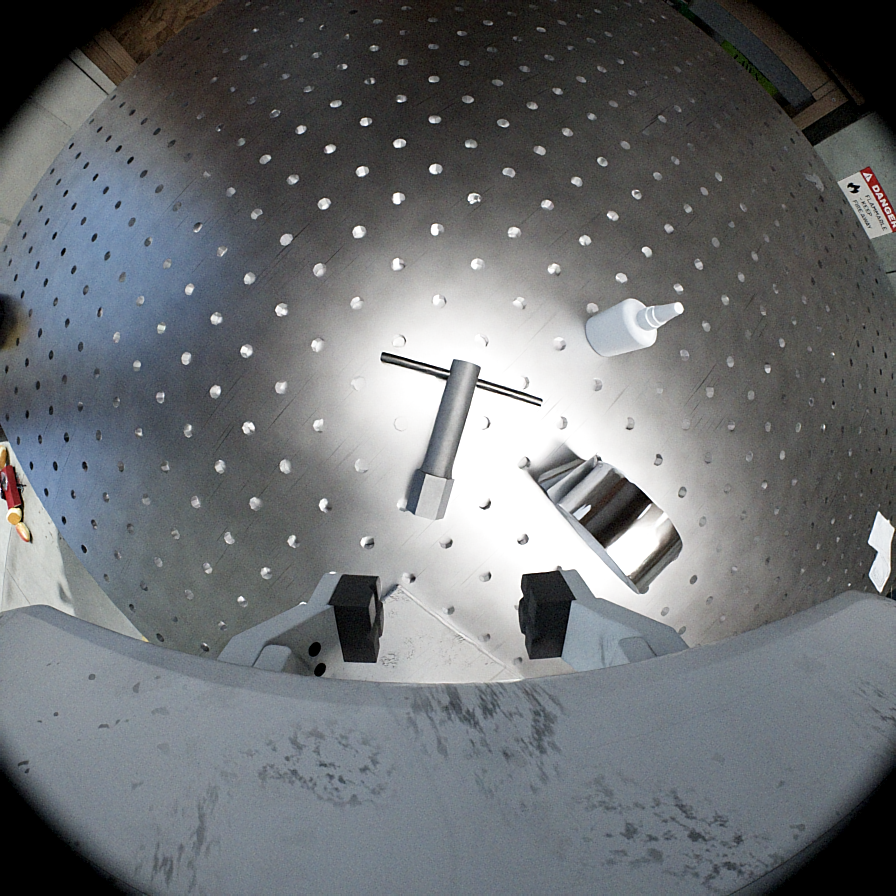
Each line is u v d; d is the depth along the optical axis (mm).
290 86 269
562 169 300
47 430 296
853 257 326
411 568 337
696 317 325
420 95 281
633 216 309
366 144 287
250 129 274
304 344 309
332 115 279
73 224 265
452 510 333
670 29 267
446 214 302
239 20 238
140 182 270
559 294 316
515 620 350
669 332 325
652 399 332
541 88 285
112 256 280
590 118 300
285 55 259
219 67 253
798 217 315
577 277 315
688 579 358
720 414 338
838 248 323
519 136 294
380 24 260
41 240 261
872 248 326
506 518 336
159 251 286
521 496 335
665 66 280
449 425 298
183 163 273
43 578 1070
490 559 340
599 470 281
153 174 270
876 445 366
